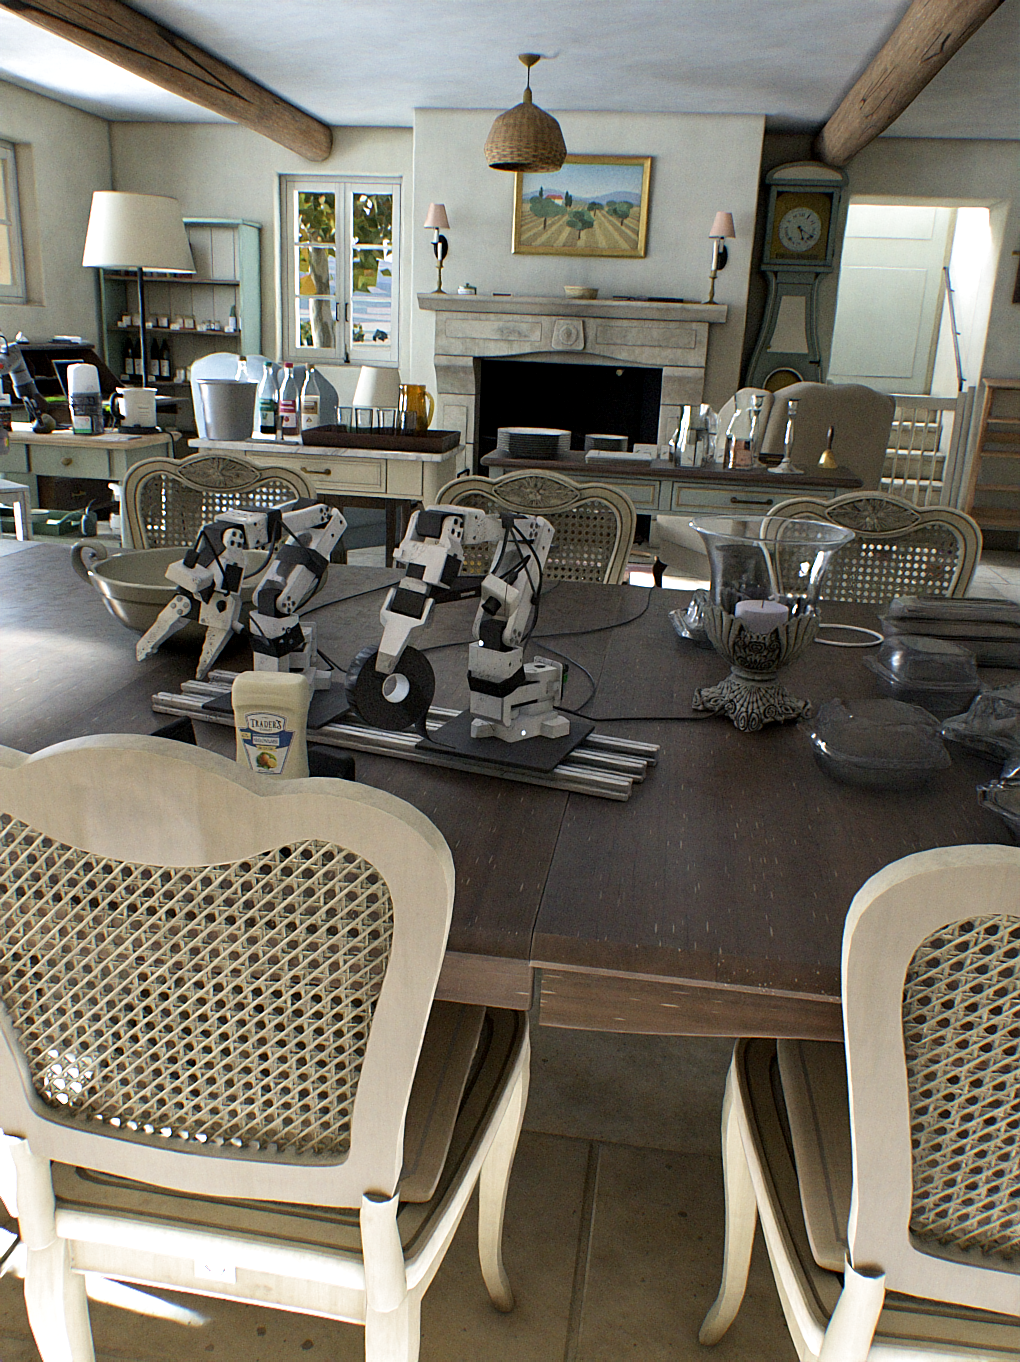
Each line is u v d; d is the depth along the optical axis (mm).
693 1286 1526
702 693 1492
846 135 5695
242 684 1059
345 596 2040
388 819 756
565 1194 1680
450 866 784
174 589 1542
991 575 6516
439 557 1083
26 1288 1036
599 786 1201
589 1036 2061
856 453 4791
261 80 5979
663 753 1336
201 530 1253
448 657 1689
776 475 3787
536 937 921
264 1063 879
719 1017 988
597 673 1643
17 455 4187
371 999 839
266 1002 855
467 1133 1126
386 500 4567
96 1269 1033
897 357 8376
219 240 7535
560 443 4075
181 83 5170
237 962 840
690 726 1433
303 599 1670
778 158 6900
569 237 6598
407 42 5046
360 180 7418
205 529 1244
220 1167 919
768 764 1316
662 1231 1618
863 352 8401
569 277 6667
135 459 4224
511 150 5143
